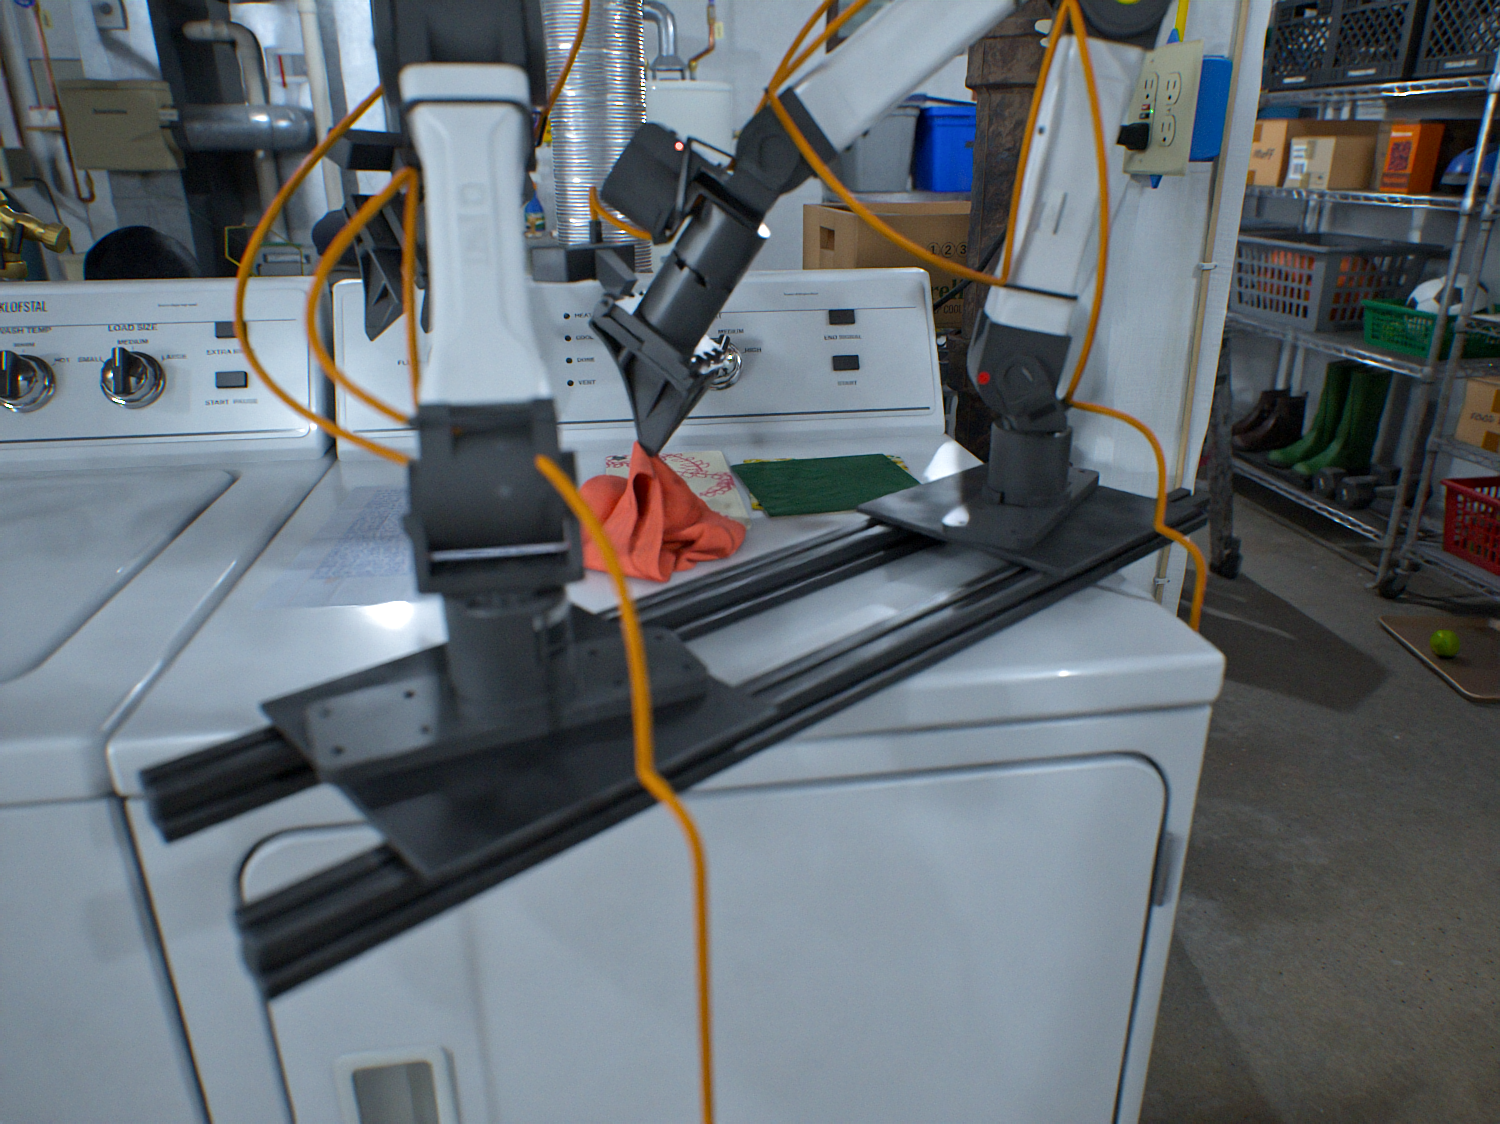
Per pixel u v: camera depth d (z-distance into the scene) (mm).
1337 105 3719
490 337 515
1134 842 727
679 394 829
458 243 526
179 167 3736
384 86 566
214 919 638
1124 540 775
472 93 549
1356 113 3737
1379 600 3004
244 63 3809
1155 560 1326
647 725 459
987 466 956
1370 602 2991
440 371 506
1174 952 1694
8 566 810
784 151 727
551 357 1148
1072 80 707
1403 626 2839
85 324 1085
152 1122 686
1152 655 680
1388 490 3238
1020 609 722
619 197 761
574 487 484
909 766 678
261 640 705
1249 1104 1425
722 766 549
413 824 452
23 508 941
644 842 663
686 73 4627
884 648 623
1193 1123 1397
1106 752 703
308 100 3938
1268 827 2004
